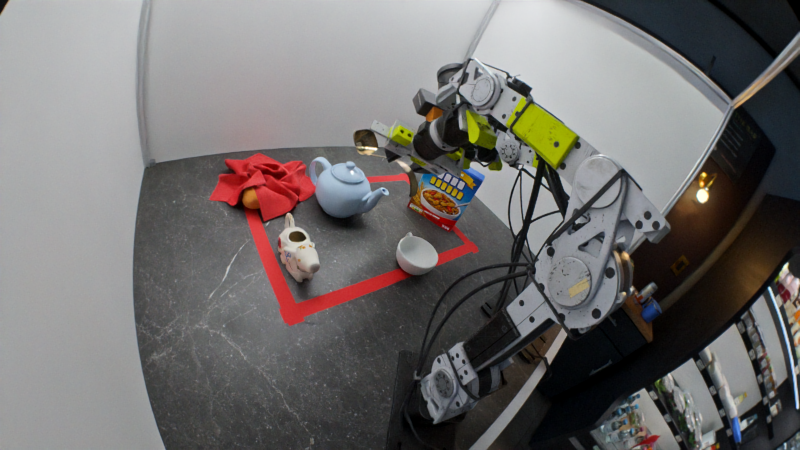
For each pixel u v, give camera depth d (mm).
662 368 682
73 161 140
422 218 854
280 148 850
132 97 354
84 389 94
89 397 97
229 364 351
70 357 91
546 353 631
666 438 820
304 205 691
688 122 418
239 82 586
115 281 259
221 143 690
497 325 258
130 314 291
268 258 531
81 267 157
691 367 780
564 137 191
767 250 297
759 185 406
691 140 428
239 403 315
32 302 55
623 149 634
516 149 508
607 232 159
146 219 443
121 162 331
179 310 366
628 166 635
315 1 518
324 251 607
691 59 546
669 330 833
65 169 122
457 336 573
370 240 692
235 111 646
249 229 562
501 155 537
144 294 344
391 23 698
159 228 448
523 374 552
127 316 275
